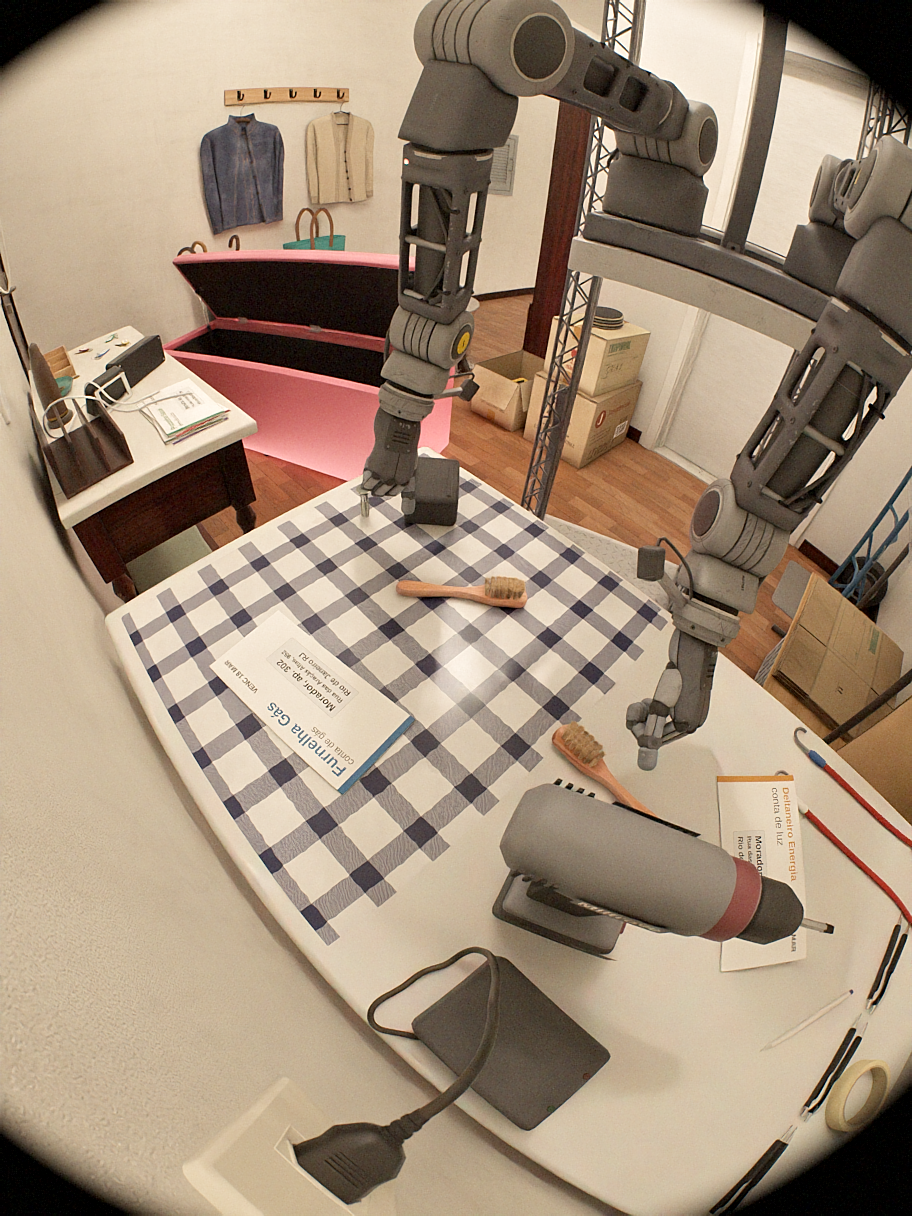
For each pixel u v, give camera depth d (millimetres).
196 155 1590
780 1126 181
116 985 117
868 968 280
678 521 1889
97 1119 51
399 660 541
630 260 471
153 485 722
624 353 1760
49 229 1360
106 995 106
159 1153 55
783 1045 250
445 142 252
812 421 259
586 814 226
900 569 1442
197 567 618
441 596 597
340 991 323
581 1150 213
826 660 1014
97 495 626
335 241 2303
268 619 563
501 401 2099
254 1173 66
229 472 805
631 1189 171
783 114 824
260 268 1598
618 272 490
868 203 145
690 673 366
